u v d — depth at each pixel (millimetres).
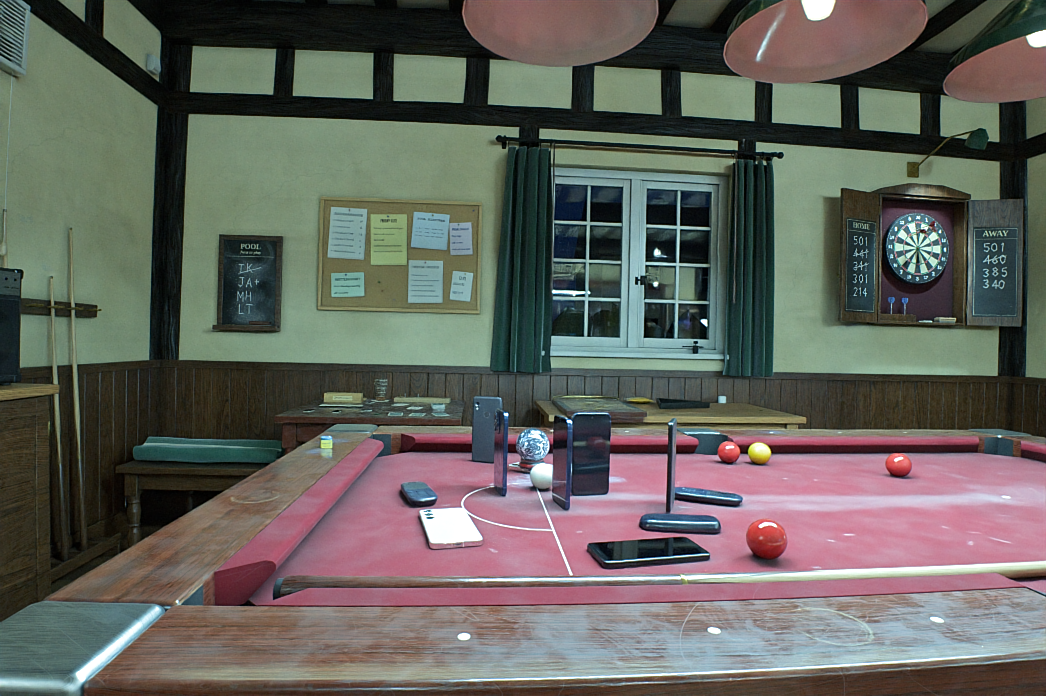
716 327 3479
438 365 3270
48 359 2294
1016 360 3518
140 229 2930
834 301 3465
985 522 849
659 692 373
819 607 478
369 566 651
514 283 3179
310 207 3211
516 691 365
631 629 439
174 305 3143
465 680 367
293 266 3206
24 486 1605
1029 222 3451
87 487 2551
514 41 1059
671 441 883
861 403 3485
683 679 376
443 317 3276
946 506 939
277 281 3169
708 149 3294
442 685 363
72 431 2448
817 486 1073
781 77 1122
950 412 3536
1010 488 1064
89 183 2515
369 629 429
